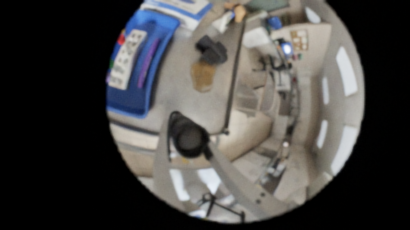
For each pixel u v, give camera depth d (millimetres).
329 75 1191
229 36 295
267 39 1315
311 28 746
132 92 63
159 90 126
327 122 1205
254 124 2208
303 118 2660
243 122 1792
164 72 133
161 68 125
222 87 276
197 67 204
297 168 925
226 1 253
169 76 145
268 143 2538
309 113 2484
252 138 2173
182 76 173
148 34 65
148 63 86
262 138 2845
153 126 104
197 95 208
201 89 217
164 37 109
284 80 3196
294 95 3507
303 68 2453
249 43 1582
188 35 165
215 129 250
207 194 121
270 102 1019
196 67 201
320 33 668
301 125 2636
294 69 2936
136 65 64
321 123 1691
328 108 1303
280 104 4010
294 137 2694
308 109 2570
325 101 1621
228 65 296
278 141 2667
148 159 277
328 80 1312
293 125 3157
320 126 1719
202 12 122
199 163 890
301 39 1274
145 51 77
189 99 190
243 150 1839
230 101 298
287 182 589
